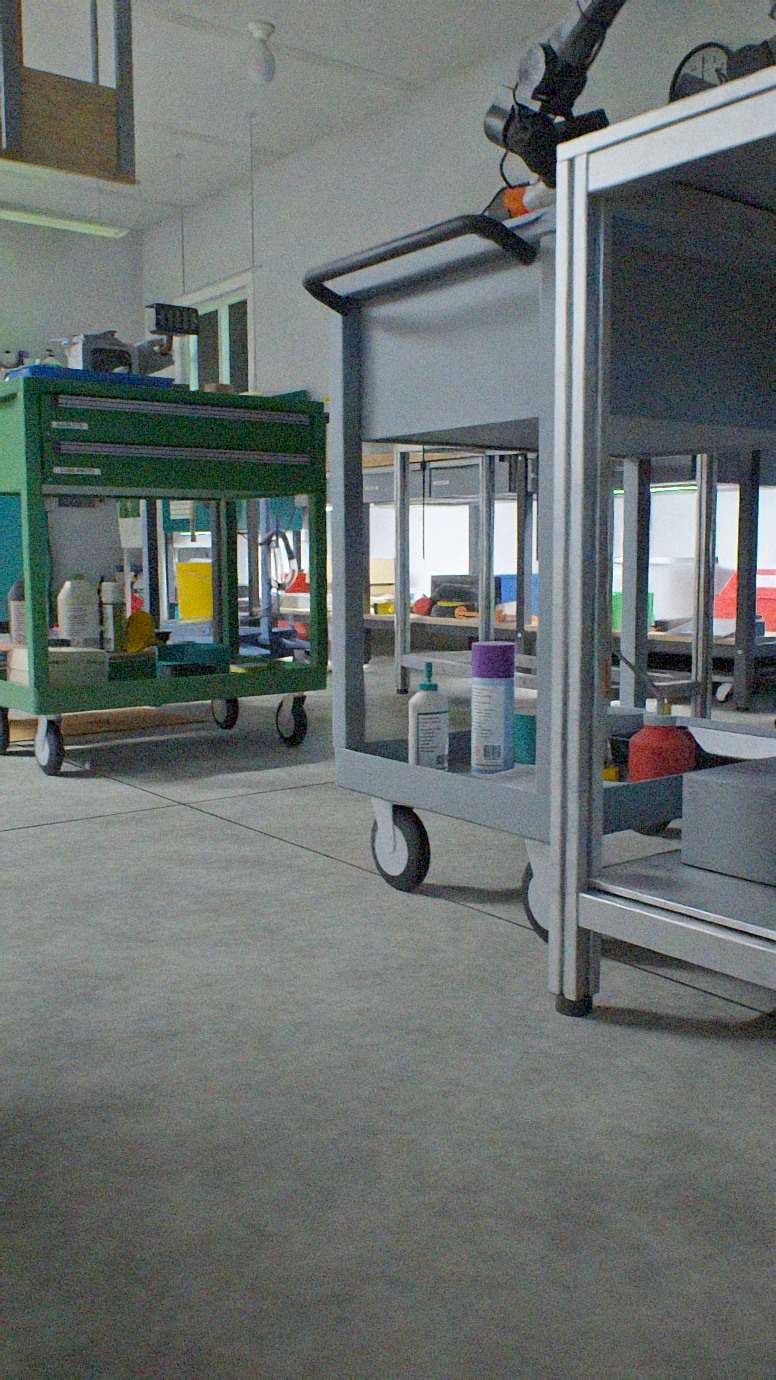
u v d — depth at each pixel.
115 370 3.302
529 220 1.321
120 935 1.512
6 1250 0.827
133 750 2.934
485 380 1.448
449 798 1.517
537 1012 1.253
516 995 1.301
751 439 1.752
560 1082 1.087
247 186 7.023
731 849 1.228
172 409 2.596
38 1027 1.218
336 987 1.328
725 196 1.272
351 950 1.451
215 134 6.310
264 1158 0.952
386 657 5.501
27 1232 0.849
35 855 1.915
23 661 2.789
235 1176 0.925
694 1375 0.697
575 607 1.186
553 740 1.224
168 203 7.550
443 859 1.880
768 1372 0.699
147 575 3.711
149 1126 1.006
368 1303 0.767
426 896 1.678
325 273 1.506
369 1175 0.926
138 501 7.183
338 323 1.634
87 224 6.721
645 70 4.616
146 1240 0.838
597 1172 0.928
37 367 2.440
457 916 1.585
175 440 2.635
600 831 1.230
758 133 0.985
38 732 2.598
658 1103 1.044
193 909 1.621
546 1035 1.193
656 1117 1.018
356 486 1.667
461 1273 0.798
